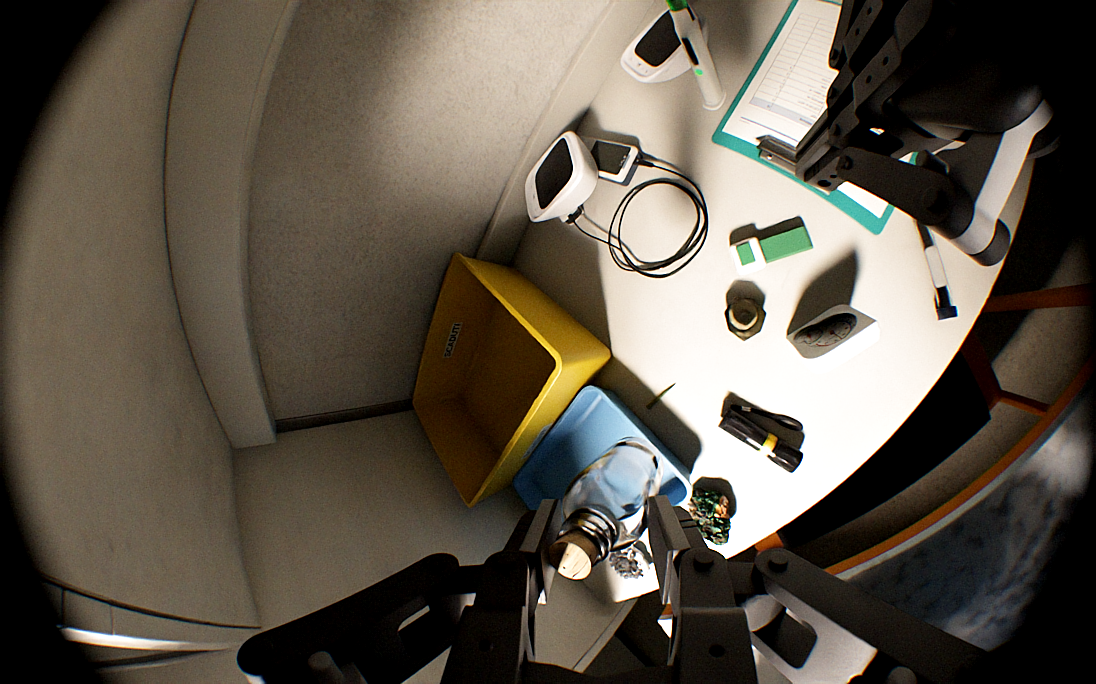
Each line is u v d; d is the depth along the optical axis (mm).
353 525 338
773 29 150
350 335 408
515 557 62
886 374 152
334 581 254
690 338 304
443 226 397
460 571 58
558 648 305
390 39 171
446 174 341
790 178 200
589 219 388
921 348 123
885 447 395
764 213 230
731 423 252
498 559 60
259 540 227
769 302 239
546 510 90
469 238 443
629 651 1144
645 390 347
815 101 153
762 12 147
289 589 205
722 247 268
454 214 395
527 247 479
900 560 121
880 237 145
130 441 61
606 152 324
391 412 599
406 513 405
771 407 241
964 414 216
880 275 151
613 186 355
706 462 291
